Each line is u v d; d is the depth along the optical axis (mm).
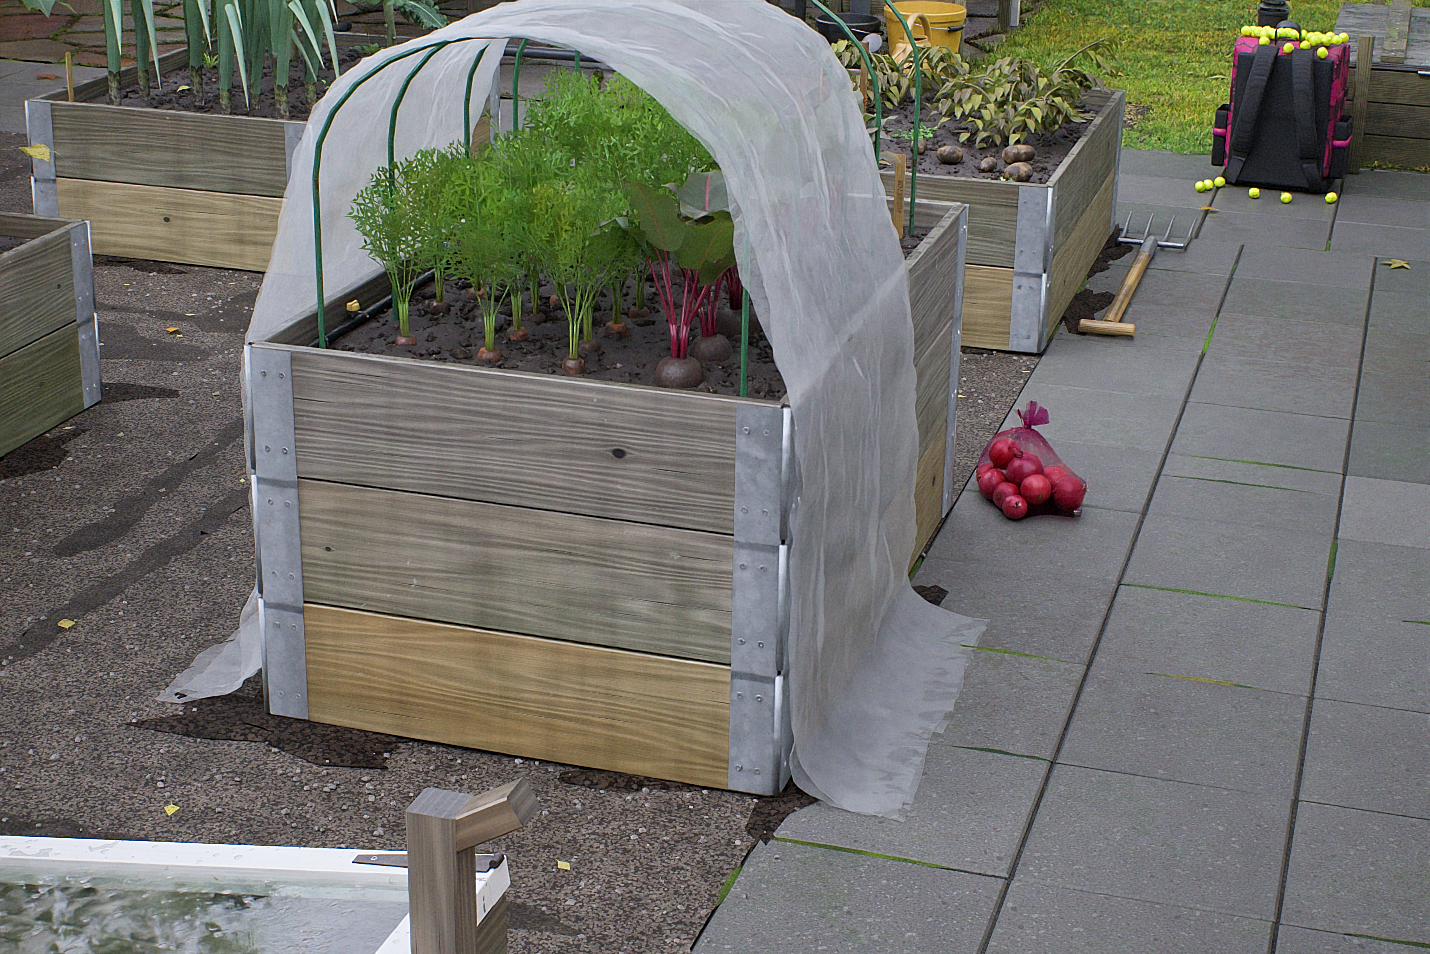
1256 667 3687
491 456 3198
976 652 3721
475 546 3256
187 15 5904
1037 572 4046
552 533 3212
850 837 3150
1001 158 5541
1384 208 6605
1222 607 3910
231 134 5646
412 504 3264
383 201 3425
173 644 3701
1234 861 3107
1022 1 9927
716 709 3226
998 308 5210
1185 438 4713
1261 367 5168
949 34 8110
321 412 3257
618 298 3482
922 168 5424
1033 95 5920
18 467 4427
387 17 6402
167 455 4511
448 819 1920
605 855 3098
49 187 5847
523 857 3091
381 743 3387
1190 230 6235
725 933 2917
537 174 3415
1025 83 5813
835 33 8174
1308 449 4664
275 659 3419
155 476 4402
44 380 4587
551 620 3259
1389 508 4360
